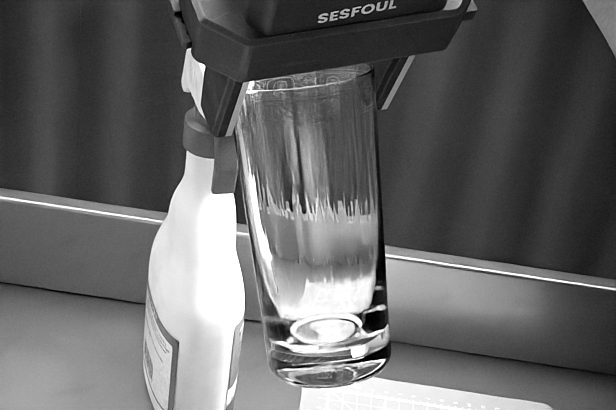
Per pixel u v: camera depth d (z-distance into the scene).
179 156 1.432
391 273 0.989
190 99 1.382
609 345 1.006
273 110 0.578
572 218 1.407
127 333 1.009
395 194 1.429
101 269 1.019
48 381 0.961
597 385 1.014
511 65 1.315
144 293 1.028
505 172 1.382
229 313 0.868
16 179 1.475
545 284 0.979
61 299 1.031
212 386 0.898
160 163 1.443
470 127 1.373
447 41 0.562
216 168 0.796
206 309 0.861
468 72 1.328
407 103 1.364
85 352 0.988
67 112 1.400
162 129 1.416
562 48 1.305
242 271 1.004
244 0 0.524
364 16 0.534
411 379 0.999
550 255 1.439
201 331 0.867
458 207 1.434
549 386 1.008
